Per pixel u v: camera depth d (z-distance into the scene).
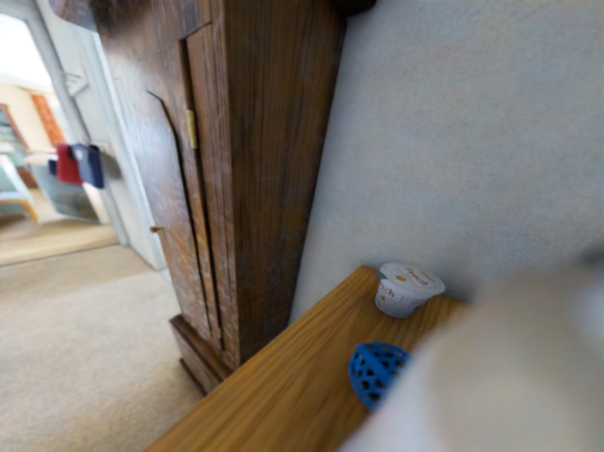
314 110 0.281
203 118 0.222
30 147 3.824
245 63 0.186
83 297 1.255
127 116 0.362
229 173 0.228
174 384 0.830
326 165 0.349
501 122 0.207
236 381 0.153
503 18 0.184
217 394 0.144
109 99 0.999
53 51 1.193
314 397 0.147
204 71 0.194
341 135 0.314
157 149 0.304
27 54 2.333
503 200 0.226
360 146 0.302
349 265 0.395
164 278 1.514
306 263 0.472
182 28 0.192
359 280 0.307
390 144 0.277
